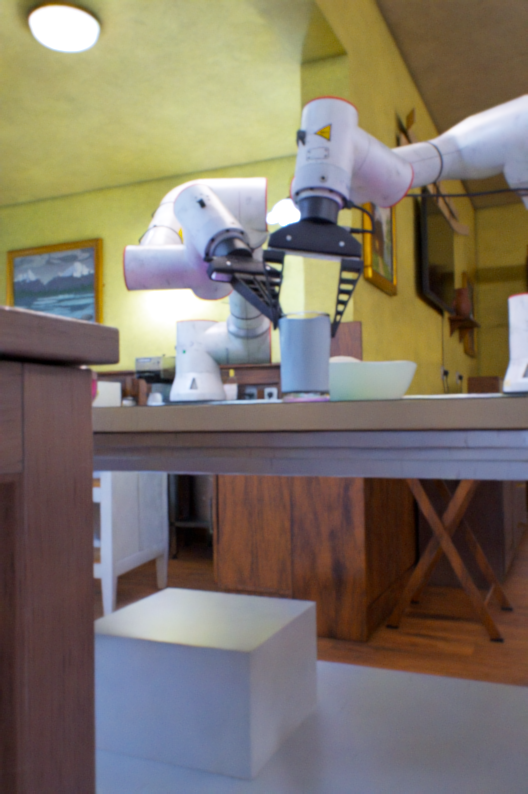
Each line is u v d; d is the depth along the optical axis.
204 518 4.247
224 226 1.078
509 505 3.675
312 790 1.152
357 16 2.844
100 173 4.879
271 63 3.402
